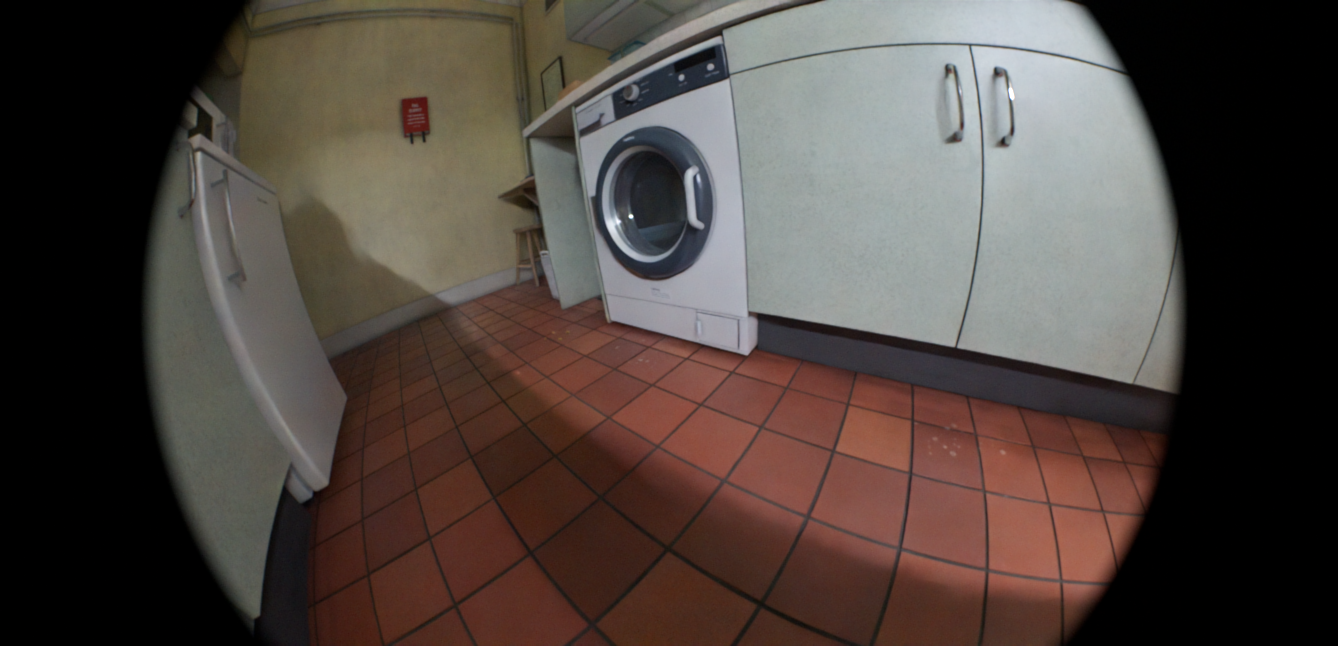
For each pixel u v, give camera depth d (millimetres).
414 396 754
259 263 289
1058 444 223
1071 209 174
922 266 418
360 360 1090
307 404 385
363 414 649
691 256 744
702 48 514
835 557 271
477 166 1796
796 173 520
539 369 871
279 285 382
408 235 1521
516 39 1663
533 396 733
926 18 219
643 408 650
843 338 641
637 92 665
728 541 333
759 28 418
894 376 575
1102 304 154
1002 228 287
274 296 348
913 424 442
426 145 1459
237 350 183
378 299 1421
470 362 963
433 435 582
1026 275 273
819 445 466
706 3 863
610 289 1079
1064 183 171
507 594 259
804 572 265
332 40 628
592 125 825
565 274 1380
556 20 1414
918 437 409
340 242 1153
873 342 591
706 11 885
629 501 420
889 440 429
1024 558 124
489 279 2048
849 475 389
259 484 138
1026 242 259
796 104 457
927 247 400
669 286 876
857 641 158
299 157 786
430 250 1666
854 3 284
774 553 302
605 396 708
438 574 264
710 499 411
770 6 367
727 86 528
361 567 224
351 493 364
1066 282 212
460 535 339
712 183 665
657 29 1060
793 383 655
